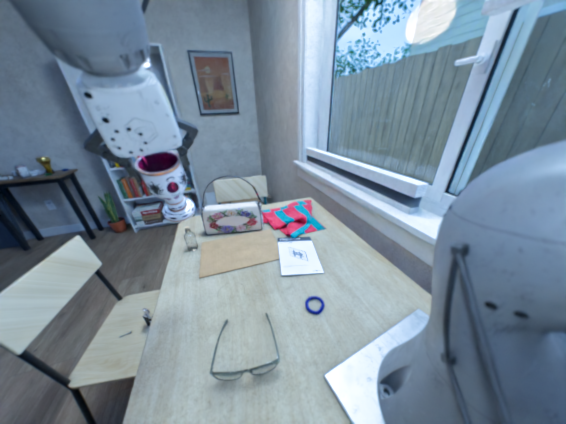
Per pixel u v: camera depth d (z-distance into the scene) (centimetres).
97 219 238.5
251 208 83.4
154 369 41.5
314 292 57.6
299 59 114.7
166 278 64.9
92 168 222.8
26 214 216.8
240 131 252.9
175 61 204.9
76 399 68.0
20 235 206.7
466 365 21.3
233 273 65.7
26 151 200.2
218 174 267.9
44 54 176.3
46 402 96.6
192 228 93.1
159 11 186.2
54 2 16.2
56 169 213.5
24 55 173.1
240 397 36.9
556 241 13.6
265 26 163.8
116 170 217.2
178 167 36.7
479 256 17.8
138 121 27.7
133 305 91.5
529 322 16.9
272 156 213.5
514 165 17.2
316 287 59.2
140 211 228.6
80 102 176.8
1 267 188.9
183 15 192.2
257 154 272.2
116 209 248.4
